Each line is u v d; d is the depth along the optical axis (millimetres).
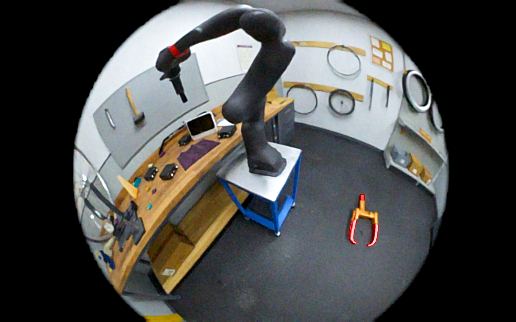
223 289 724
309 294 599
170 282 574
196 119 692
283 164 624
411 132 739
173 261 658
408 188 884
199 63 688
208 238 952
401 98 610
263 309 552
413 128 605
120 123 357
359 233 869
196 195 1272
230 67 975
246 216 1130
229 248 1044
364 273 539
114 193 412
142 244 295
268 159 564
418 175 727
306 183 1448
